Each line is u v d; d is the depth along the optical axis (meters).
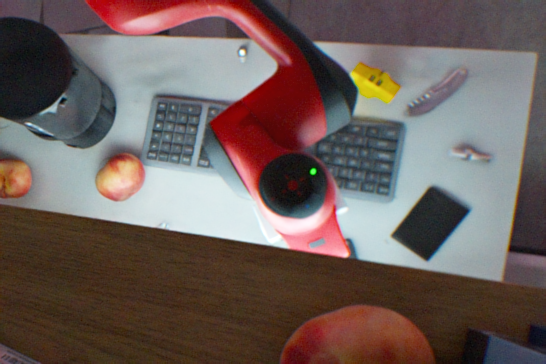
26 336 0.480
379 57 0.874
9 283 0.488
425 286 0.359
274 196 0.555
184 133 0.985
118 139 1.054
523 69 0.790
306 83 0.573
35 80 0.811
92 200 1.072
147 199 1.029
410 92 0.854
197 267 0.423
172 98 1.003
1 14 1.596
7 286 0.489
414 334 0.309
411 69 0.854
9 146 1.148
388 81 0.819
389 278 0.369
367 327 0.316
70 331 0.464
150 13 0.575
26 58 0.819
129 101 1.047
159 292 0.434
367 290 0.374
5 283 0.489
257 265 0.405
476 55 0.816
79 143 1.018
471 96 0.818
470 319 0.348
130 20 0.588
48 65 0.803
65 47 0.795
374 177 0.853
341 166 0.880
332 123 0.584
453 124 0.828
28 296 0.480
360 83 0.845
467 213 0.810
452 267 0.824
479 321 0.345
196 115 0.982
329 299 0.384
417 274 0.361
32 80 0.813
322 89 0.566
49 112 0.815
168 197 1.013
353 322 0.324
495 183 0.803
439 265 0.832
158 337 0.434
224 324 0.413
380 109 0.872
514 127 0.794
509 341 0.289
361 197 0.864
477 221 0.812
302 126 0.585
